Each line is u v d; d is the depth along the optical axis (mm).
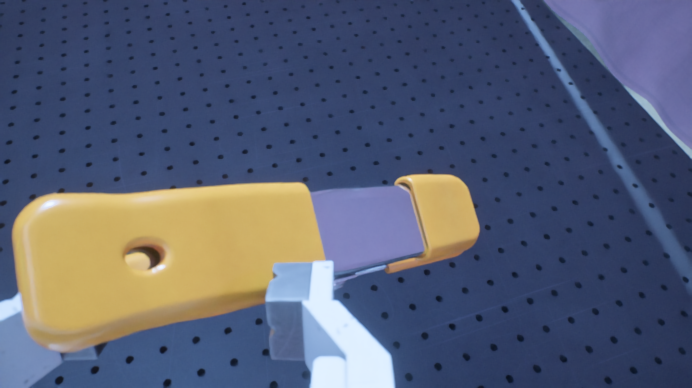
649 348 367
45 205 86
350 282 386
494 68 555
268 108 496
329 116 500
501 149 481
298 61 543
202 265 102
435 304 379
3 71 507
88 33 552
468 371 349
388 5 618
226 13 589
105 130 466
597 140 496
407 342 360
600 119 515
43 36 544
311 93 513
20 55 523
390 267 187
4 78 501
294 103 503
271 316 99
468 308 378
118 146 455
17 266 82
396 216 158
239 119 485
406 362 351
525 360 356
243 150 462
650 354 364
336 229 137
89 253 88
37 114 474
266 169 449
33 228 83
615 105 529
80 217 89
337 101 508
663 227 435
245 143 466
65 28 557
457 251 181
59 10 574
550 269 403
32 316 80
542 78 549
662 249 421
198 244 103
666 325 379
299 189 131
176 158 451
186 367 340
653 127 512
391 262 152
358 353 81
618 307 386
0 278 371
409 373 348
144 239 97
